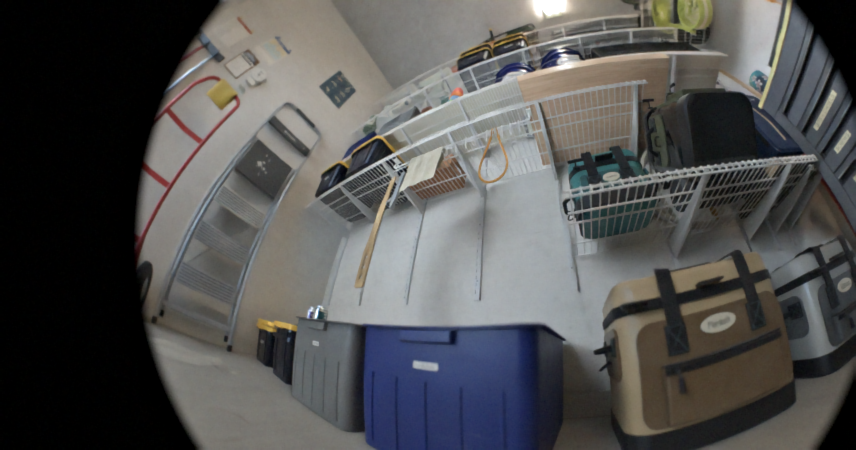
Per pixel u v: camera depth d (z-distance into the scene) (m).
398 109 1.556
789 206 0.437
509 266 0.927
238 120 0.676
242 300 0.713
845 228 0.310
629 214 0.601
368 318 1.054
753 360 0.213
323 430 0.288
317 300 1.236
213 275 0.560
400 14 1.519
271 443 0.154
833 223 0.376
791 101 0.295
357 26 1.507
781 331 0.215
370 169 1.035
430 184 1.172
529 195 1.072
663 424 0.246
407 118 1.230
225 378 0.261
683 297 0.335
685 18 0.728
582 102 0.766
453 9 1.569
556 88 0.722
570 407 0.594
